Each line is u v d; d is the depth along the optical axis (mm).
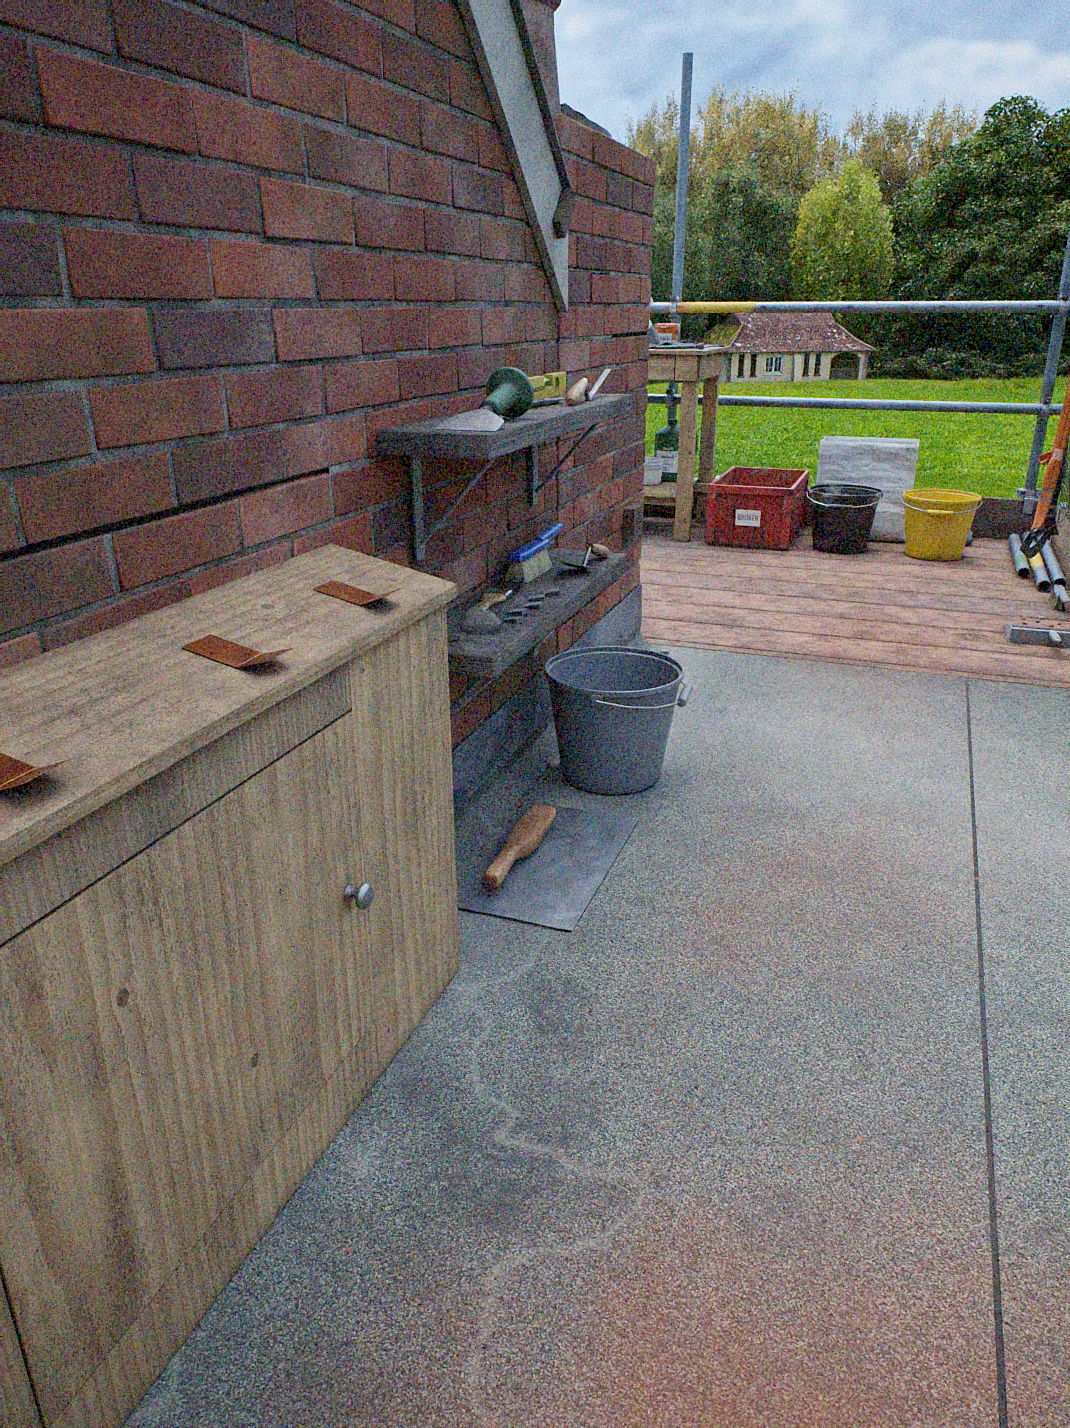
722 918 1836
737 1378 1046
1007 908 1866
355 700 1250
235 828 1047
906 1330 1095
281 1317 1112
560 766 2450
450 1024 1568
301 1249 1193
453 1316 1112
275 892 1133
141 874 921
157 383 1126
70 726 911
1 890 777
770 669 3098
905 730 2646
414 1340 1087
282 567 1371
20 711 917
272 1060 1173
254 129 1224
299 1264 1174
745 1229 1216
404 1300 1131
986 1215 1233
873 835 2121
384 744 1337
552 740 2531
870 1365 1059
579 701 2201
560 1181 1285
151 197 1081
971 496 4443
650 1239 1204
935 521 4322
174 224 1121
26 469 982
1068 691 2915
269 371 1313
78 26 966
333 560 1435
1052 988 1647
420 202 1628
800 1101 1412
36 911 812
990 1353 1071
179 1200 1039
